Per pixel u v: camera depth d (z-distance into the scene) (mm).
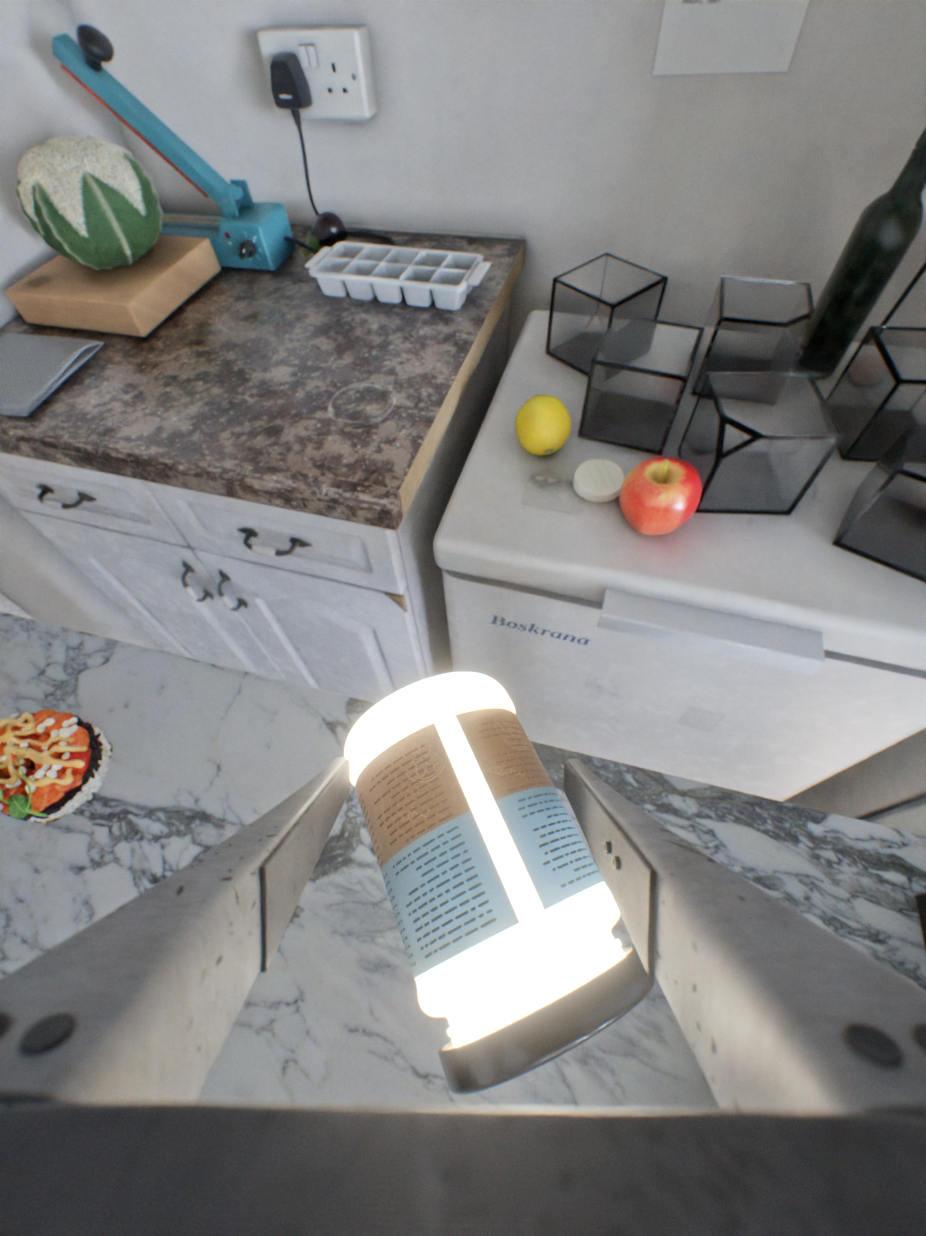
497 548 542
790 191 675
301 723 384
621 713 758
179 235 788
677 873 88
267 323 709
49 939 314
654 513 493
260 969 92
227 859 92
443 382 608
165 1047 62
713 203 709
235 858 93
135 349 691
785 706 614
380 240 837
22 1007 56
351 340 672
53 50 658
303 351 664
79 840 346
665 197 719
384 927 308
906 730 581
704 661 589
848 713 587
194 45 737
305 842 116
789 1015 56
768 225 710
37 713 359
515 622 642
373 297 732
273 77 689
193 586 837
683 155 679
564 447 622
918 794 723
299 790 132
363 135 765
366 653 848
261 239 753
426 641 830
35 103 734
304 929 310
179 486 580
